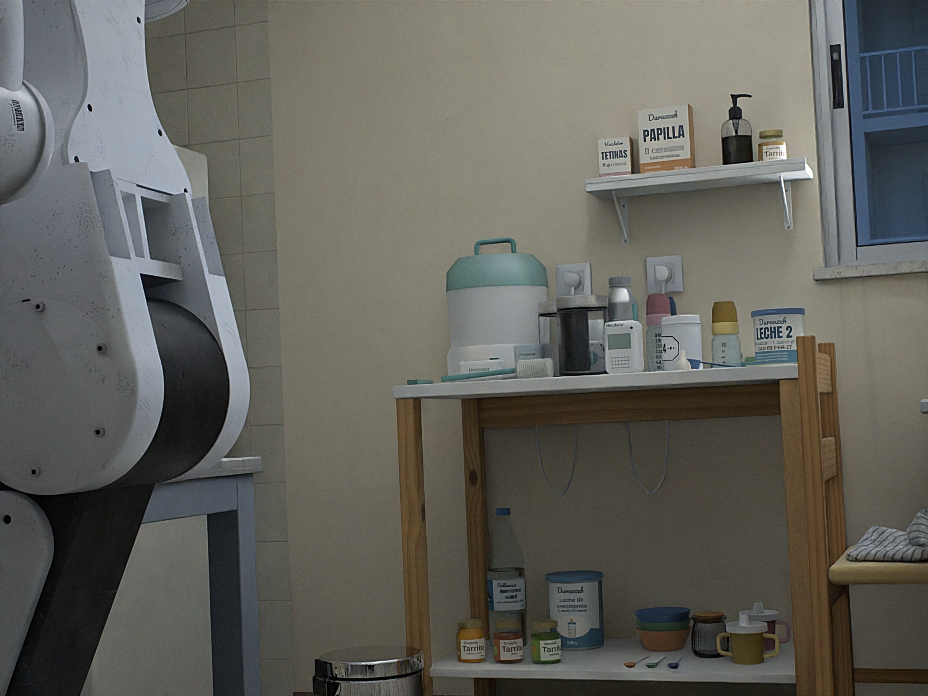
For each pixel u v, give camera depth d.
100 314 1.043
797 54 3.296
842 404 3.239
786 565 3.269
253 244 3.754
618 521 3.404
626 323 2.966
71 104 1.094
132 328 1.052
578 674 2.950
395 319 3.612
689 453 3.352
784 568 3.271
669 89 3.394
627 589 3.391
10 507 1.099
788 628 3.109
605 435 3.421
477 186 3.549
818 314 3.263
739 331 3.322
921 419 3.181
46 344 1.056
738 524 3.309
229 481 1.835
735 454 3.316
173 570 3.319
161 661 3.249
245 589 1.858
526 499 3.482
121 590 3.117
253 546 1.886
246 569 1.864
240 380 1.199
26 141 0.917
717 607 3.319
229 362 1.187
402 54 3.628
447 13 3.590
